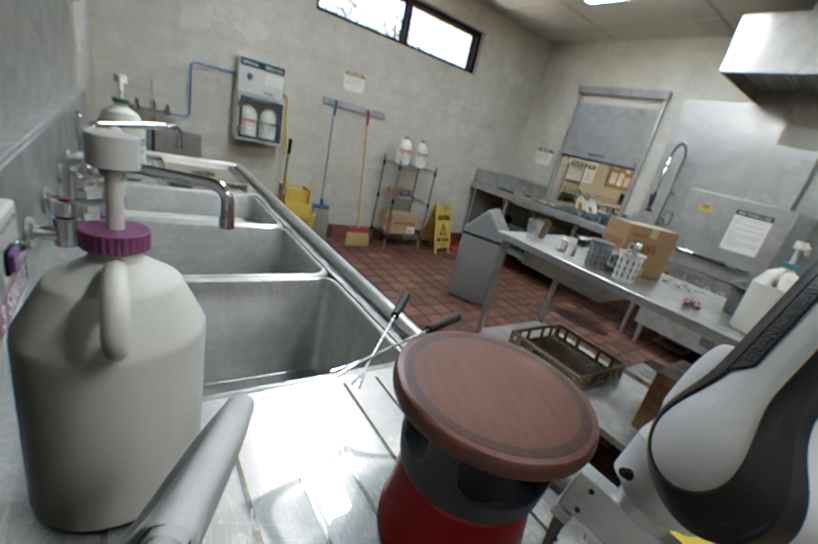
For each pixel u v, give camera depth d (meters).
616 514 0.405
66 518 0.370
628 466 0.394
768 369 0.258
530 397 0.410
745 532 0.235
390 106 4.246
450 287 3.637
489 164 5.400
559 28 4.564
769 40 2.722
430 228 4.984
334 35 3.653
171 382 0.373
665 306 1.588
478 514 0.369
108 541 0.381
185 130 3.299
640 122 4.250
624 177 7.474
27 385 0.323
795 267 1.404
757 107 3.488
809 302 0.260
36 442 0.342
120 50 2.883
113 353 0.302
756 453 0.237
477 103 4.877
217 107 3.362
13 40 0.739
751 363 0.267
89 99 2.404
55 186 0.930
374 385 0.706
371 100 4.099
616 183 7.397
